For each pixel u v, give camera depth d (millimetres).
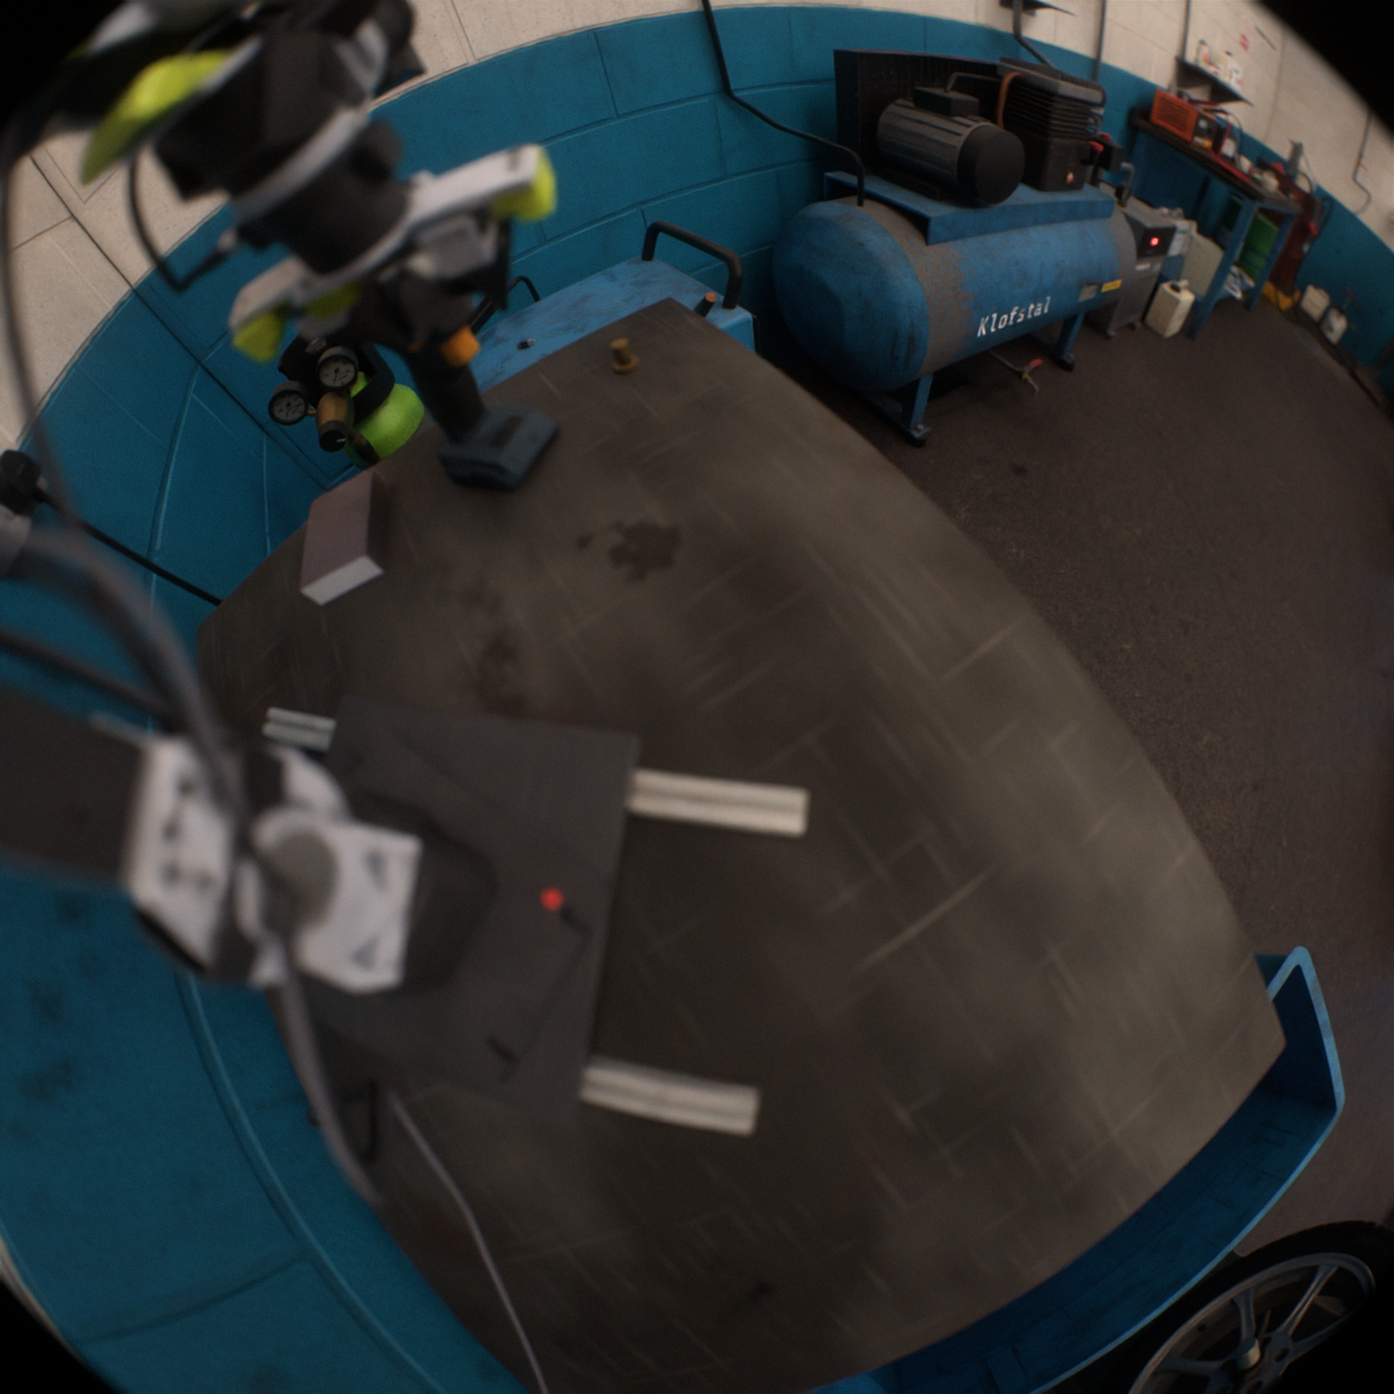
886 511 325
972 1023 227
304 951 138
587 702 314
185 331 543
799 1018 243
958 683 284
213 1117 190
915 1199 197
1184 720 1003
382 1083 255
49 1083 90
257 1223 154
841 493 334
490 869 252
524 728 285
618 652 321
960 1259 175
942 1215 189
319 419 504
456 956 238
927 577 307
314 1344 102
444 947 225
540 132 622
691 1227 209
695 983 256
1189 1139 165
